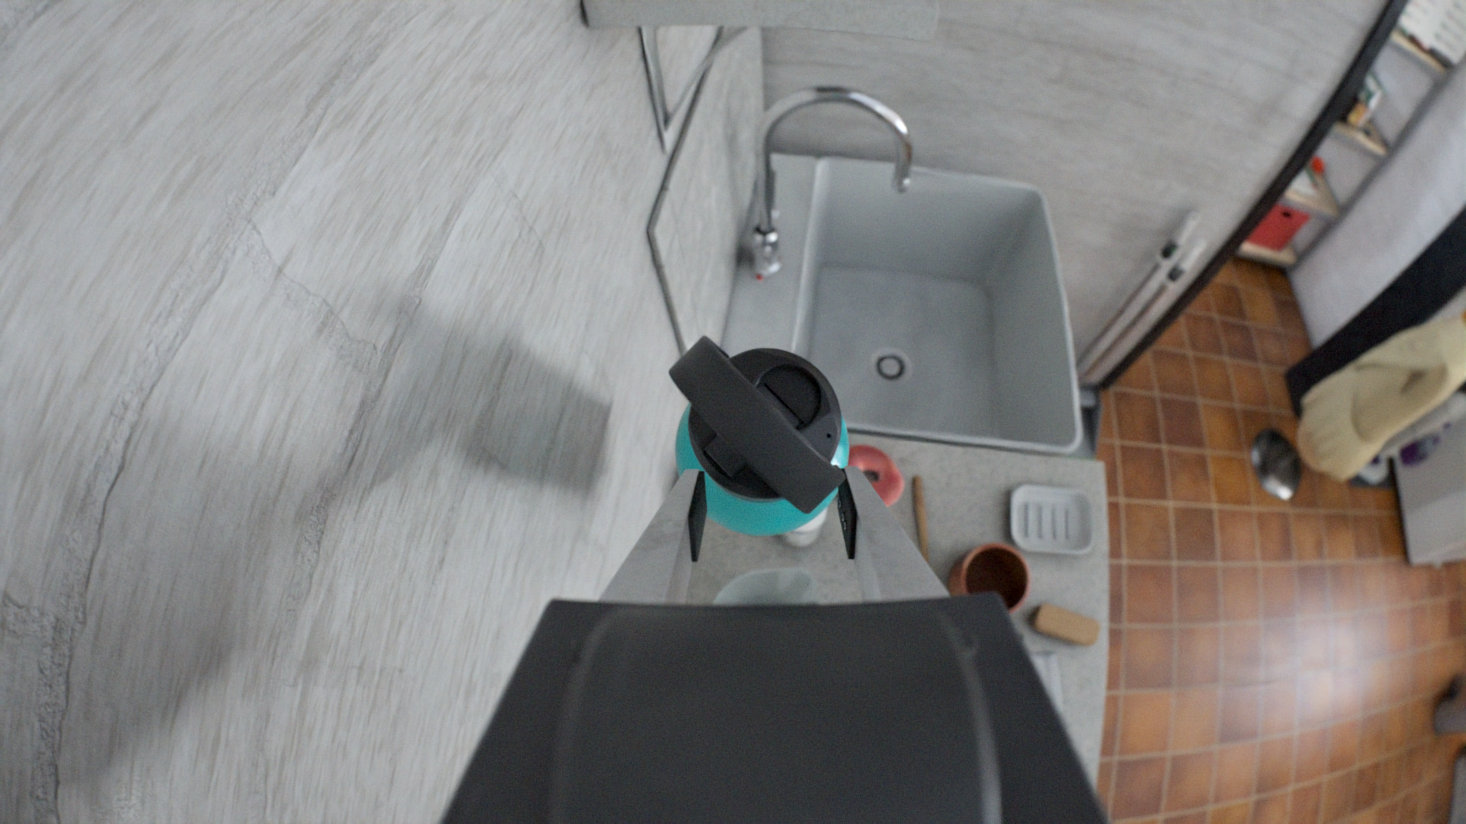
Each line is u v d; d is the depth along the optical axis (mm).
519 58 247
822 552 714
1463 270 788
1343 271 1551
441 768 231
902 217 1176
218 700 111
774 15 282
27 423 62
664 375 613
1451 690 910
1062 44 817
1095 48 801
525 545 326
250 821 111
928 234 1201
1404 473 1339
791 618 65
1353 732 1017
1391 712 992
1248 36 657
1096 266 1277
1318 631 1235
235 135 112
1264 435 1592
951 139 1066
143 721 83
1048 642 629
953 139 1065
